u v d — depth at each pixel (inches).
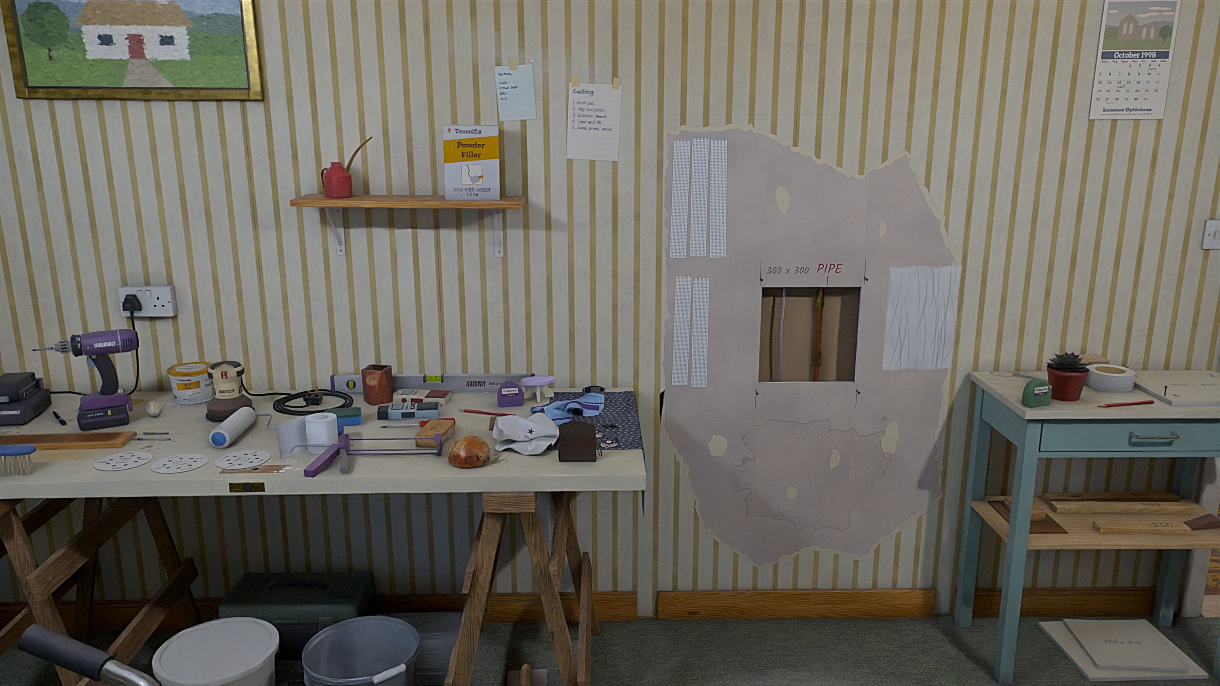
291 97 103.91
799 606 120.58
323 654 98.77
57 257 107.68
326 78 103.50
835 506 117.86
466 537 117.65
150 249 107.70
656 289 110.33
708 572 119.69
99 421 97.49
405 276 109.20
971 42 104.28
